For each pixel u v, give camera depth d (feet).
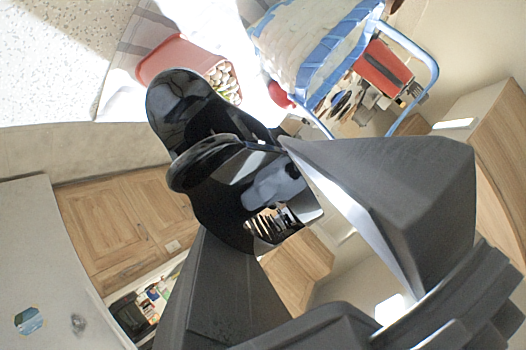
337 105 3.499
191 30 0.611
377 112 6.959
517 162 0.989
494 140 1.122
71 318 1.718
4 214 1.701
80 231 3.083
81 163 3.645
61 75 0.376
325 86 1.041
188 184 0.175
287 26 0.644
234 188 0.224
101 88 0.524
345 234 13.125
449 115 2.139
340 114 4.699
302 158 0.213
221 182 0.208
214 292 0.193
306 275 7.971
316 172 0.187
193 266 0.207
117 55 0.482
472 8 0.789
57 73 0.361
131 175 5.212
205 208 0.228
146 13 0.442
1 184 1.856
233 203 0.236
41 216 2.296
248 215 0.248
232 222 0.248
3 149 1.753
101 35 0.393
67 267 2.184
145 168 5.751
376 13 0.670
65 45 0.326
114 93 0.577
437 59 1.984
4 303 1.011
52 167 2.988
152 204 4.824
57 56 0.327
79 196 3.510
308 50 0.618
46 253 2.032
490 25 0.739
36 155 2.488
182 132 0.224
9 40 0.178
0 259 1.305
